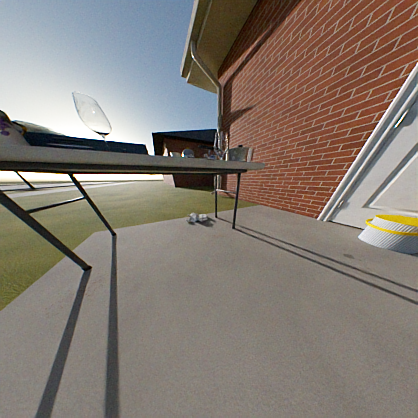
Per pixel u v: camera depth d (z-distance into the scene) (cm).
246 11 121.7
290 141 122.1
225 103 193.4
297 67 101.4
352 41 74.5
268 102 131.3
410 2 57.6
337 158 94.8
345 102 83.6
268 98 130.1
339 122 88.6
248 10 121.0
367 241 75.1
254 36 125.5
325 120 95.0
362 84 75.5
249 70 140.9
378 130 74.0
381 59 67.8
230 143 210.0
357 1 69.5
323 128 97.3
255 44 126.8
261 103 138.8
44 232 41.2
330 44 82.5
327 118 93.7
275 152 139.9
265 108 136.2
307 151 111.4
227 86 179.3
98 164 36.8
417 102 62.4
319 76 91.3
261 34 119.1
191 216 128.8
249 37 130.5
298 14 92.3
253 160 173.3
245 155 58.8
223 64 174.5
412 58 60.6
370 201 86.2
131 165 40.7
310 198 120.0
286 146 127.0
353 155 86.9
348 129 85.7
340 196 98.7
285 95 115.0
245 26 131.1
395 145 71.2
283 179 140.1
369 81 73.1
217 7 118.6
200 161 46.6
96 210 76.3
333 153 96.1
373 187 82.8
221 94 192.5
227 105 190.5
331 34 81.0
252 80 141.0
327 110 92.5
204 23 130.5
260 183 173.4
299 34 94.9
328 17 80.2
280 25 103.9
